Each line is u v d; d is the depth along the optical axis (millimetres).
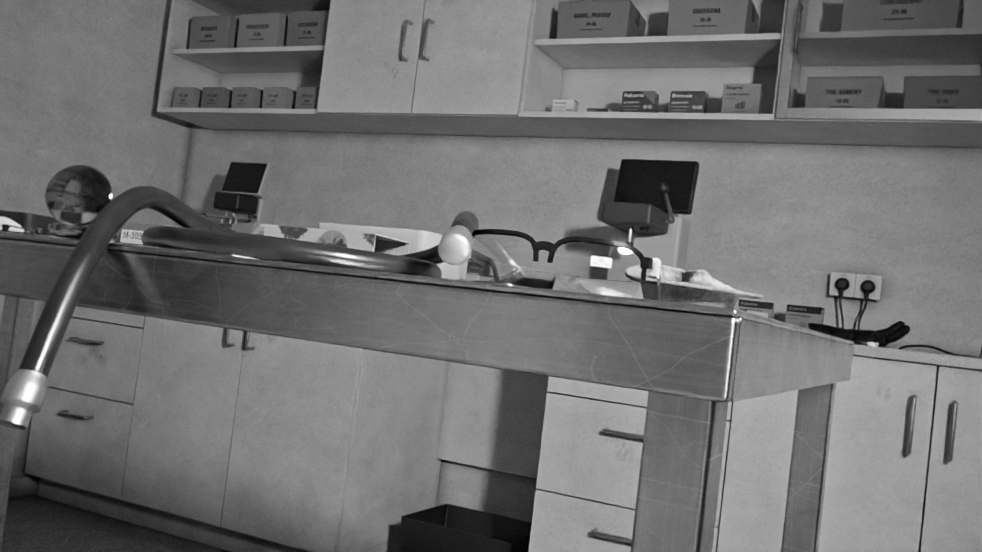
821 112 2514
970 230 2626
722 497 2283
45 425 3327
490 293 487
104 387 3214
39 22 3274
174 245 638
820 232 2803
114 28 3564
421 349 502
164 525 3131
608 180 3116
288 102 3420
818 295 2790
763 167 2894
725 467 2280
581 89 3169
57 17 3337
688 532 463
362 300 522
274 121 3543
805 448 1008
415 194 3446
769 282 2857
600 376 456
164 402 3087
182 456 3033
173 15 3646
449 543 2755
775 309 2842
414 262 668
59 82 3369
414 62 3106
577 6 2926
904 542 2082
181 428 3045
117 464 3157
